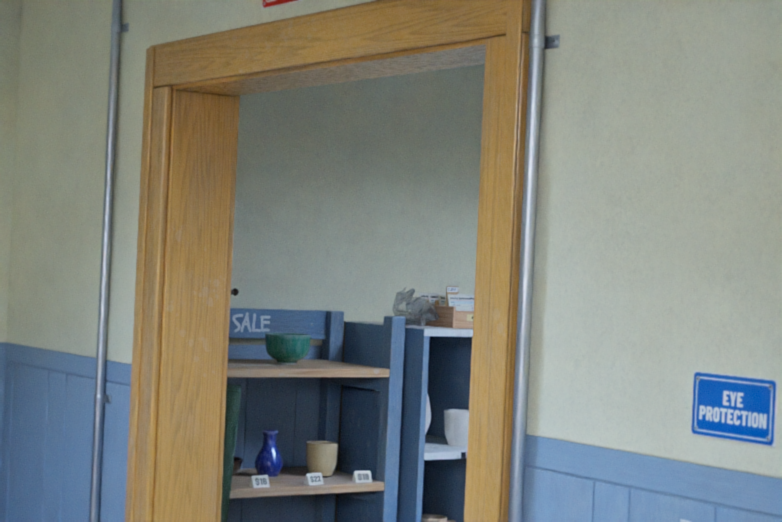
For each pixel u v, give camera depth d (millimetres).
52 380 3195
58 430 3160
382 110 3955
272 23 2491
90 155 3084
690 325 1743
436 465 3996
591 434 1869
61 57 3221
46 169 3263
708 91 1735
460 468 3914
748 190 1681
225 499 3138
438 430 3994
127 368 2911
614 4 1865
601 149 1874
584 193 1896
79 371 3087
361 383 3724
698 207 1740
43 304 3248
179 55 2751
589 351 1877
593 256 1878
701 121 1742
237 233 3728
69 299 3140
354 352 3857
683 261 1756
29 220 3328
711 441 1711
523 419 1949
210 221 2841
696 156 1746
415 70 2371
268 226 3776
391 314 3986
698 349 1732
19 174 3384
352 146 3907
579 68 1912
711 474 1709
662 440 1772
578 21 1916
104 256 2966
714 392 1706
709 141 1731
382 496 3624
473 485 2025
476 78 4122
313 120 3840
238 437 3743
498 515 1975
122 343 2932
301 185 3825
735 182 1697
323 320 3842
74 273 3125
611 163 1859
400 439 3683
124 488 2902
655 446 1781
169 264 2797
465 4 2078
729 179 1704
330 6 2382
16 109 3410
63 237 3177
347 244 3905
